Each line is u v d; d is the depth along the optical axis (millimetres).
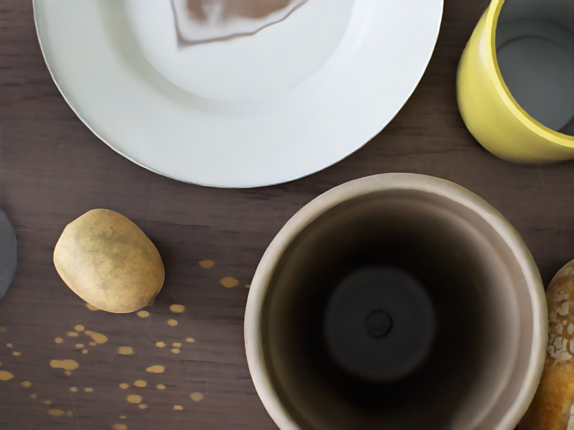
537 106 475
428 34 464
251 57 476
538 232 477
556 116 475
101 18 471
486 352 414
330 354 466
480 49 397
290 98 472
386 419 423
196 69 476
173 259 477
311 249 406
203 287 476
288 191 479
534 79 476
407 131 481
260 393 376
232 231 478
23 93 483
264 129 466
